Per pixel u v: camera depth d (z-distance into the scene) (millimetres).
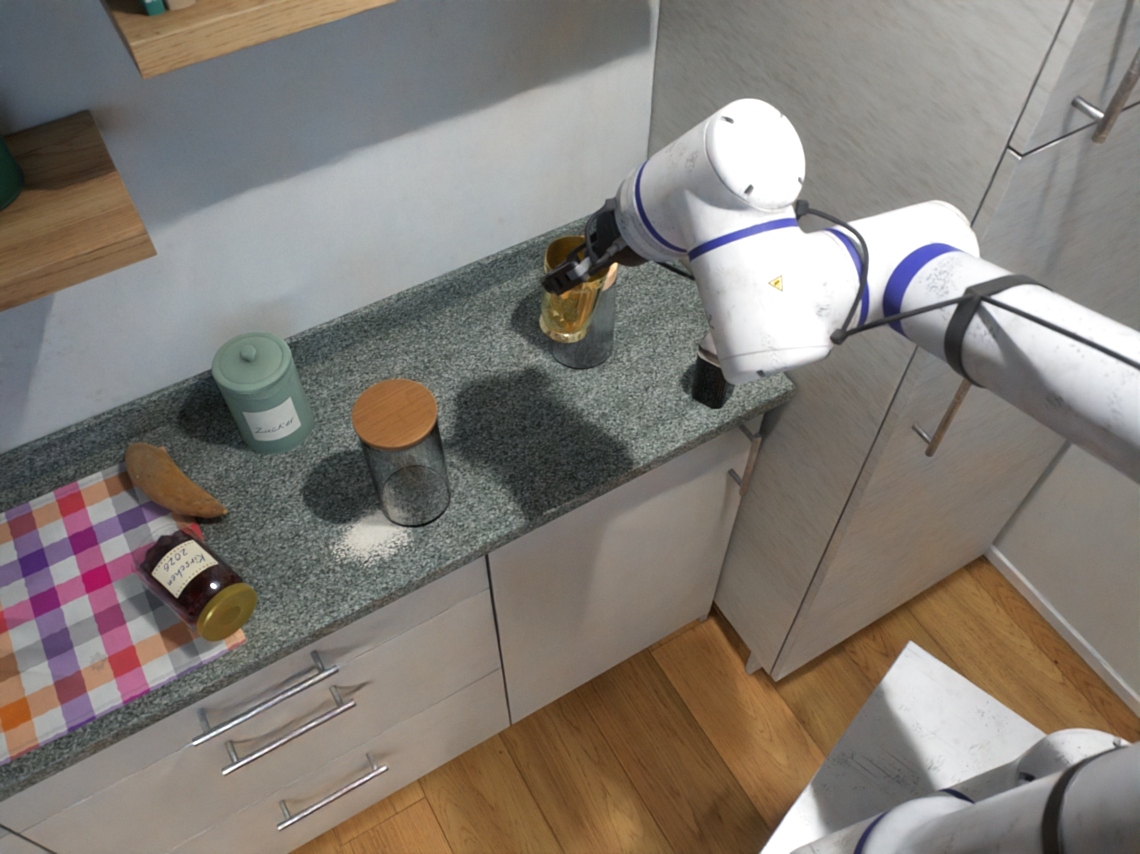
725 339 841
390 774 1809
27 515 1318
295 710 1416
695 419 1410
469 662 1624
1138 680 2046
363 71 1180
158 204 1165
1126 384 616
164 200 1165
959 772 1185
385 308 1472
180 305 1289
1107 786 511
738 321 826
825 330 835
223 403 1431
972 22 904
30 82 990
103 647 1204
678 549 1753
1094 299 1331
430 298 1508
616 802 1977
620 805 1974
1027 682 2123
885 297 827
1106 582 2008
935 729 1216
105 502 1329
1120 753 529
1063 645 2174
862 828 876
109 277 1202
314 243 1331
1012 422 1554
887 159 1079
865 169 1117
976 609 2226
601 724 2073
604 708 2093
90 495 1336
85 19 974
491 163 1395
